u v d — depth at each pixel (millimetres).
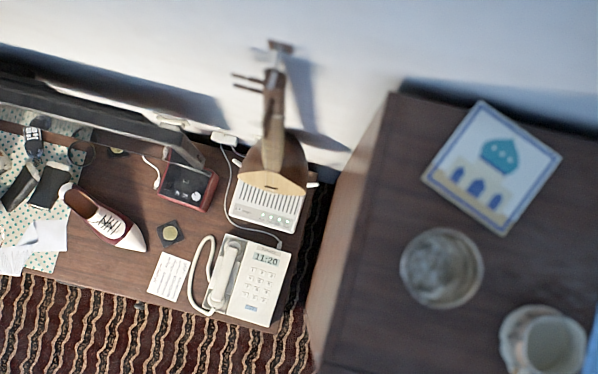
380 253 1156
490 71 1039
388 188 1161
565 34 845
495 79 1070
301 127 1840
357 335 1149
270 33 1120
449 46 978
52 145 2391
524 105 1164
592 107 1090
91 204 2348
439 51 1008
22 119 1967
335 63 1193
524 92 1097
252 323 2370
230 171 2390
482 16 851
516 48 926
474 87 1134
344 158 2166
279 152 1602
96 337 2878
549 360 1139
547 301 1155
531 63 966
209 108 1901
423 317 1152
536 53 926
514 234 1159
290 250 2383
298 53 1189
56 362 2871
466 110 1168
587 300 1155
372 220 1158
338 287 1153
